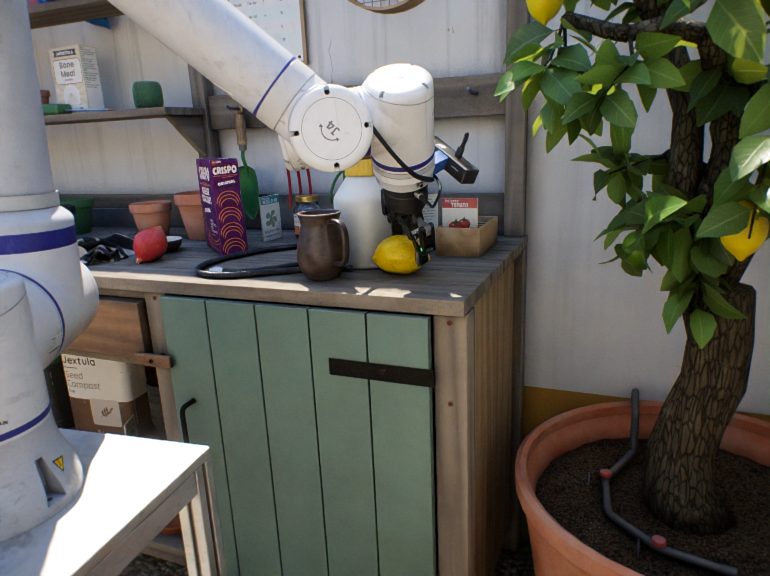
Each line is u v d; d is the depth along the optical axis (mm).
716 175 931
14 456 690
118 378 1822
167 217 1608
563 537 929
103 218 1870
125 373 1824
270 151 1653
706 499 1028
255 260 1281
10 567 635
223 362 1116
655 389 1419
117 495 755
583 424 1331
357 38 1474
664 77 783
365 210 1109
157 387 1741
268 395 1095
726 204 766
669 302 948
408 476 1022
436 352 961
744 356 953
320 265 1045
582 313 1439
